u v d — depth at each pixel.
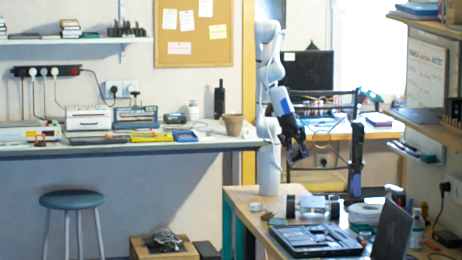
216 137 6.192
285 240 4.530
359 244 4.483
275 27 5.308
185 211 6.810
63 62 6.540
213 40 6.670
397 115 4.604
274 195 5.488
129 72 6.619
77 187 6.667
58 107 6.574
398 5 4.595
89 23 6.533
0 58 6.472
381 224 4.303
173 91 6.684
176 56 6.644
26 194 6.618
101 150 5.965
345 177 7.763
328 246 4.497
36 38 6.283
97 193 6.257
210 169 6.798
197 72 6.693
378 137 7.096
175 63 6.649
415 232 4.496
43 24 6.487
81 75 6.570
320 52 7.465
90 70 6.556
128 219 6.753
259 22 5.326
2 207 6.604
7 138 6.006
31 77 6.520
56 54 6.526
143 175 6.728
